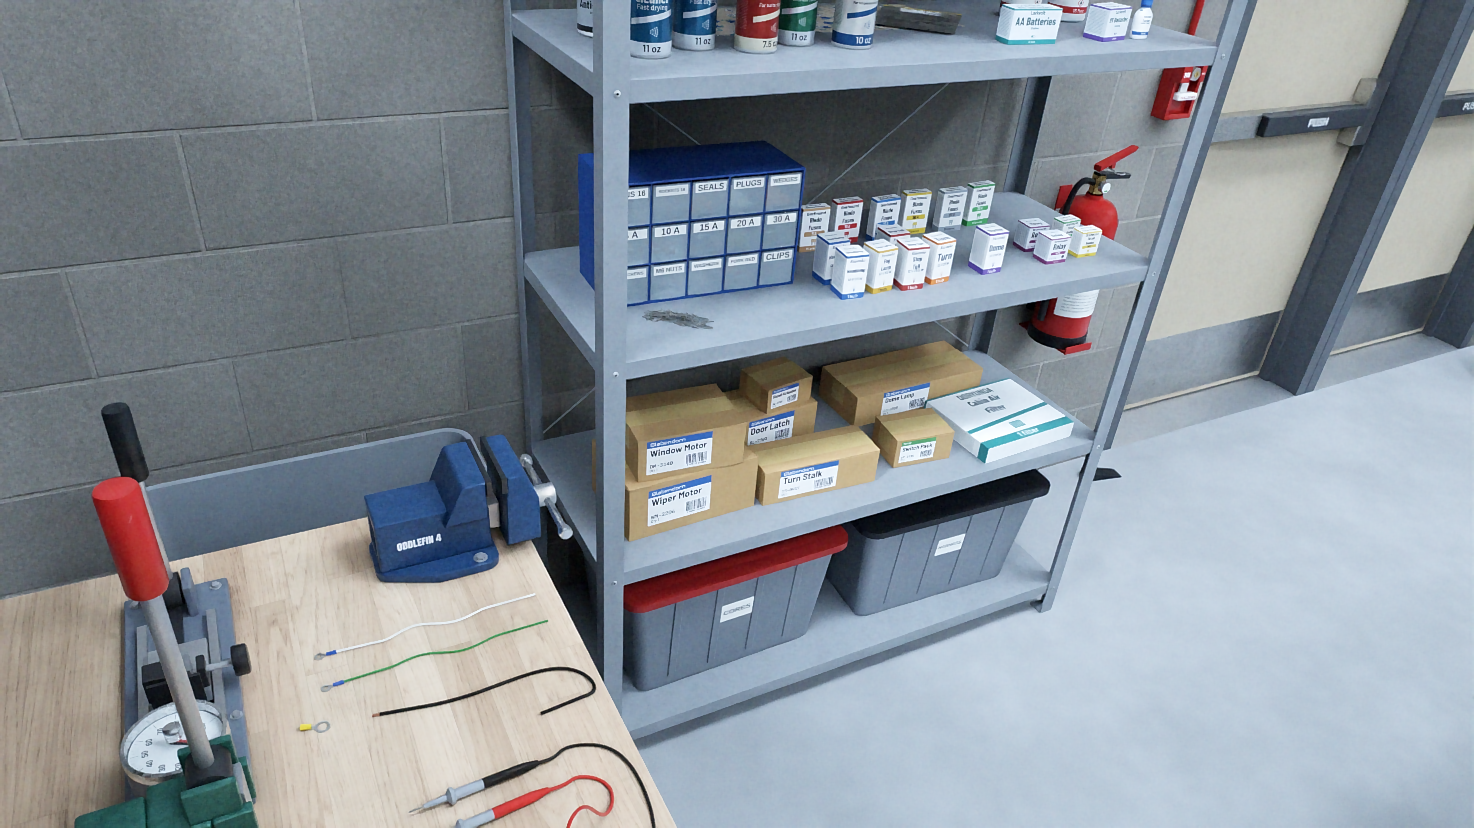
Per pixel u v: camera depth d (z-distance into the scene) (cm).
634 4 138.4
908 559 227.5
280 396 183.9
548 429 215.6
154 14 145.5
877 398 222.3
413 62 165.2
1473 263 392.9
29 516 173.8
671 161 169.9
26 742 101.3
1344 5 288.7
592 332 162.2
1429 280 395.0
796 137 207.1
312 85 159.9
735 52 149.2
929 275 187.0
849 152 215.2
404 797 99.0
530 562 129.5
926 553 229.2
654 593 192.7
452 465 125.0
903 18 178.0
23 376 162.0
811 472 197.5
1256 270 336.2
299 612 119.2
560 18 160.9
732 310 172.5
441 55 166.7
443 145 174.4
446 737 105.4
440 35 165.0
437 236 182.2
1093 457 228.6
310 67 158.5
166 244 161.9
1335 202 332.5
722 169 168.2
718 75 137.4
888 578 228.7
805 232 194.2
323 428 191.1
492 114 175.6
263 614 118.5
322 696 108.8
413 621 119.2
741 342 163.4
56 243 154.6
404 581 124.5
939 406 226.3
